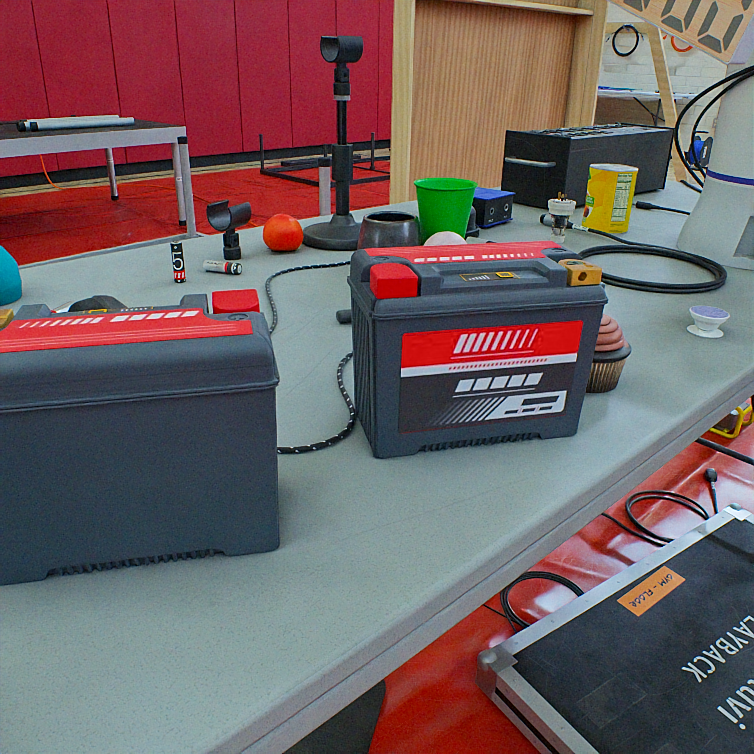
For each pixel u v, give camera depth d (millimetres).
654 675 1083
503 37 2825
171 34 5852
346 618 330
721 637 1157
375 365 432
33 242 3848
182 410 321
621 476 473
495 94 2911
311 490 427
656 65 2904
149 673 297
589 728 995
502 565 392
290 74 6792
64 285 798
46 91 5333
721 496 1671
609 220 1067
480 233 1063
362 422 495
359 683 331
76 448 317
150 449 327
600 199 1060
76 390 303
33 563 342
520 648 1128
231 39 6241
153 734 269
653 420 517
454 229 869
